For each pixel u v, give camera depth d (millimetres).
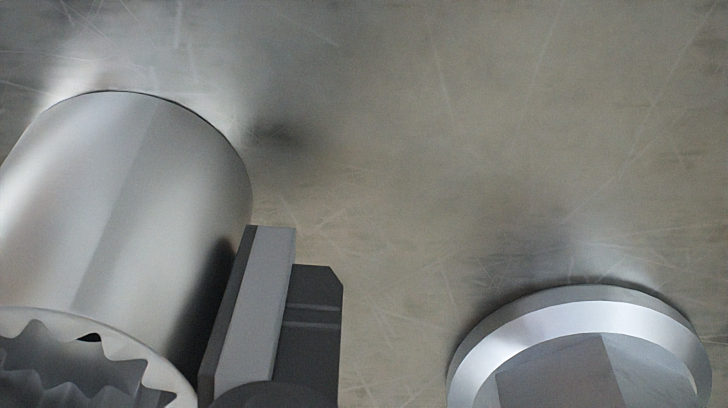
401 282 137
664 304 139
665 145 123
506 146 122
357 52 113
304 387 75
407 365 149
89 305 82
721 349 148
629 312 134
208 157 113
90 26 110
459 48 113
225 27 111
